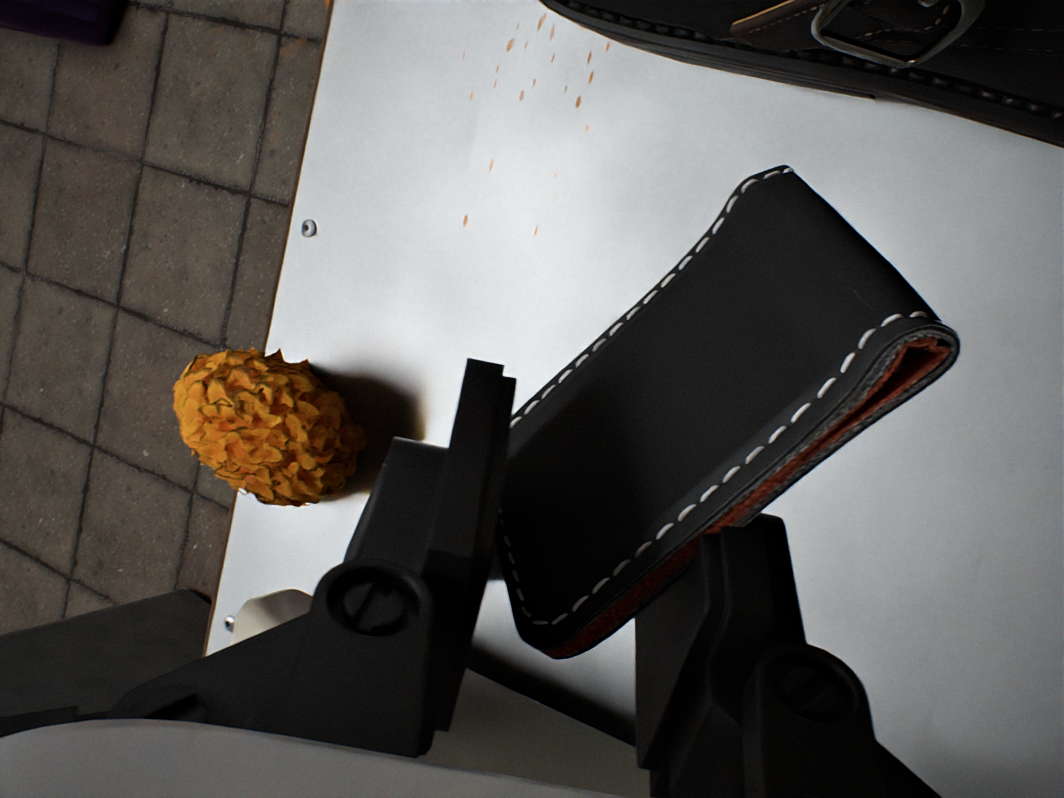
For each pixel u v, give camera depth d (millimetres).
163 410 1537
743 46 252
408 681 106
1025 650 255
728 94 283
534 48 309
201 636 1408
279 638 114
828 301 132
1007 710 257
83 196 1595
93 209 1587
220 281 1477
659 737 134
